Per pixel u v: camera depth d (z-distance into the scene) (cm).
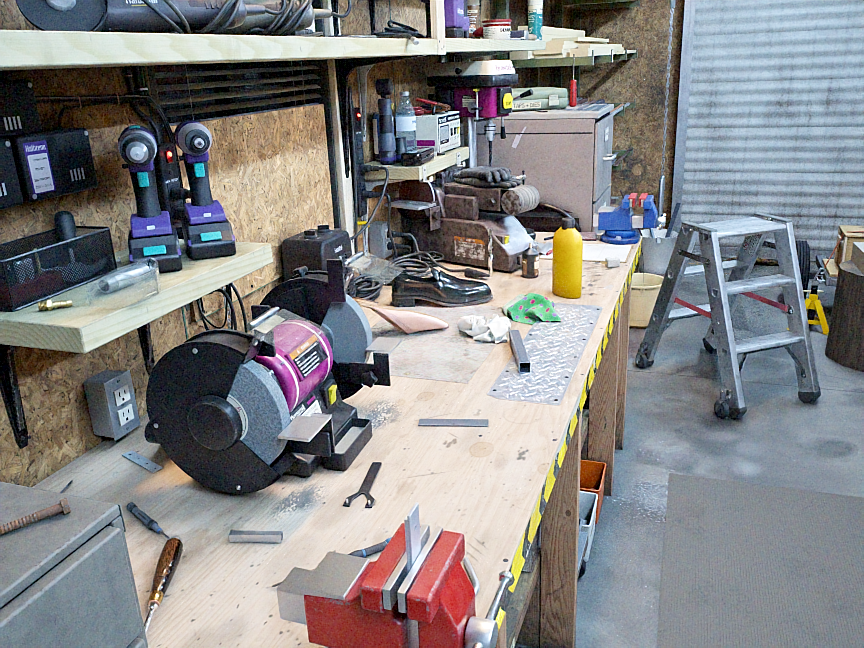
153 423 115.6
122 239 139.3
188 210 130.6
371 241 241.1
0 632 54.4
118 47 94.4
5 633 54.8
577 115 277.0
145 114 140.8
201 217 129.4
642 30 535.7
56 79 122.7
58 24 106.3
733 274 362.6
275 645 87.9
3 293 104.6
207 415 109.5
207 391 110.4
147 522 111.0
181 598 96.4
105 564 63.9
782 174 532.5
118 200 137.6
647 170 565.7
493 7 354.0
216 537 108.6
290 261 186.5
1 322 102.3
